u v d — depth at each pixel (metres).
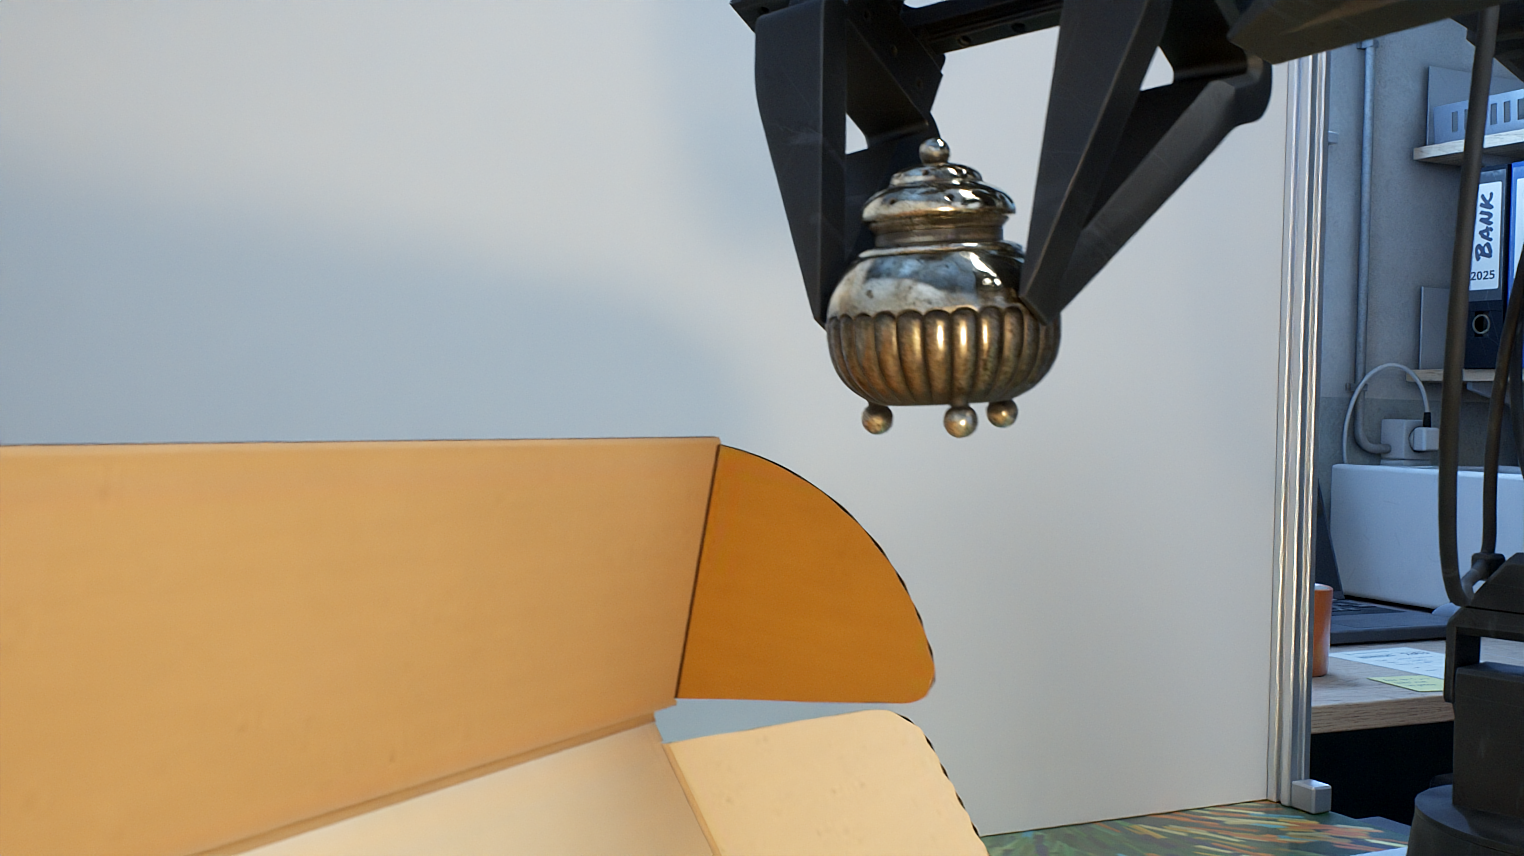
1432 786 1.469
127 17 0.687
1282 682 1.019
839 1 0.335
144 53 0.691
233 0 0.708
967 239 0.291
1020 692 0.928
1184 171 0.295
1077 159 0.278
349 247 0.735
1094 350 0.949
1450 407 0.469
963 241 0.289
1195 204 0.984
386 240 0.743
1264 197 1.012
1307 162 1.003
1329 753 2.360
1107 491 0.956
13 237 0.668
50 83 0.673
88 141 0.681
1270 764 1.021
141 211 0.691
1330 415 2.444
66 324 0.678
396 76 0.743
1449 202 2.552
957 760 0.907
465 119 0.760
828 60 0.329
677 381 0.817
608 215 0.796
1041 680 0.935
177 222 0.699
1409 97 2.506
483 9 0.763
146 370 0.694
